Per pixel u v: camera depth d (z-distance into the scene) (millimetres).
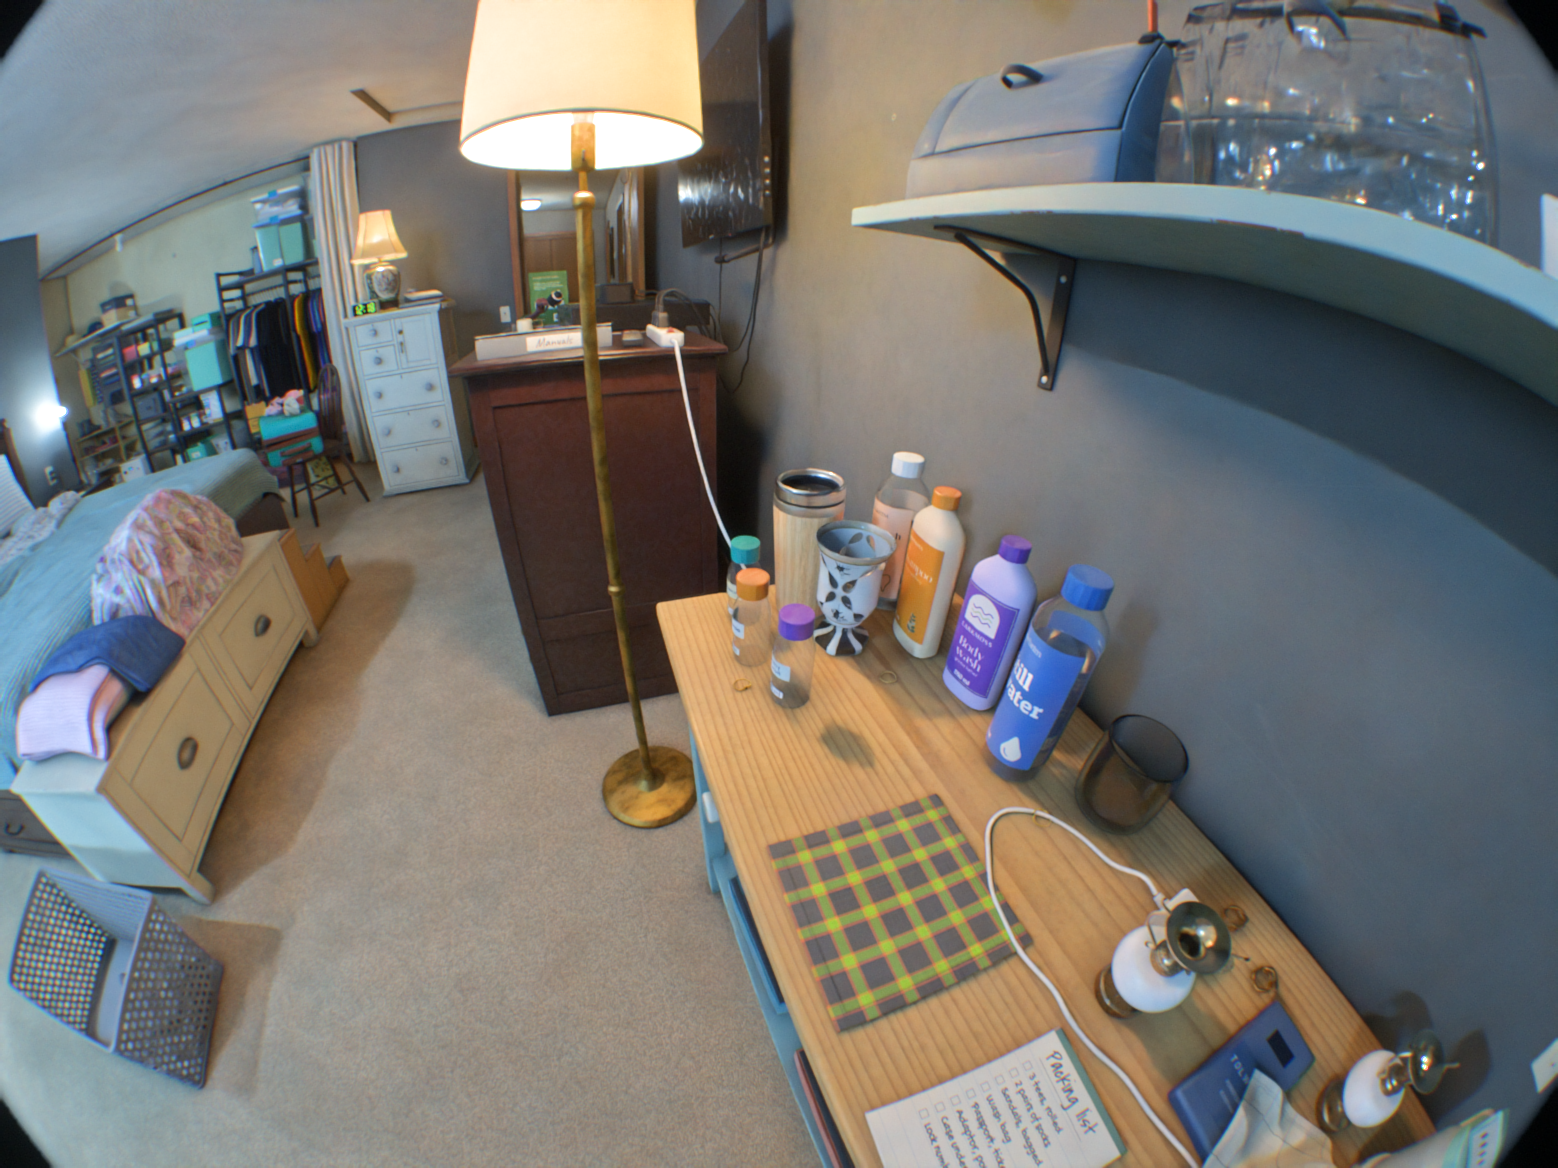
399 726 1356
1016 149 311
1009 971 300
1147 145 242
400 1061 620
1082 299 457
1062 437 526
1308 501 287
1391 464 217
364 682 1491
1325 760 280
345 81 1424
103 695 573
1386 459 220
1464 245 65
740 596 541
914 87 585
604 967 877
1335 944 239
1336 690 274
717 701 533
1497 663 145
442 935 870
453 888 970
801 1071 577
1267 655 335
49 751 456
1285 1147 125
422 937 855
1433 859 173
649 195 2917
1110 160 246
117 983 420
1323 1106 133
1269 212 144
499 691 1530
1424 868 179
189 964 550
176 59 538
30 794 380
